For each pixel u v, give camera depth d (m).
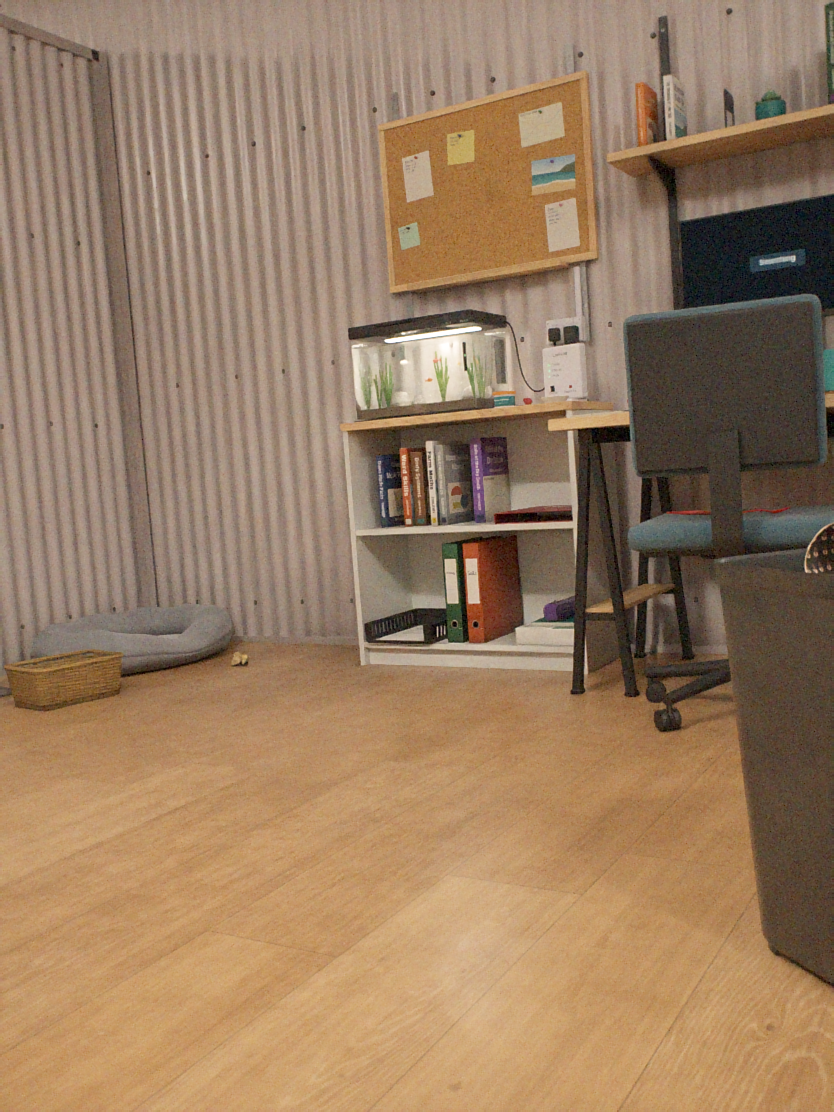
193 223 4.247
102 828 2.079
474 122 3.559
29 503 4.056
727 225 3.045
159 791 2.301
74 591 4.222
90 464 4.310
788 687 1.251
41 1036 1.300
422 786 2.198
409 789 2.184
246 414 4.198
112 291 4.439
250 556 4.282
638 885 1.619
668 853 1.737
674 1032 1.205
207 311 4.242
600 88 3.370
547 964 1.388
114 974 1.451
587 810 1.976
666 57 3.234
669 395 2.349
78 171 4.283
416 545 3.838
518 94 3.465
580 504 2.876
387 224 3.758
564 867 1.711
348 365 3.952
